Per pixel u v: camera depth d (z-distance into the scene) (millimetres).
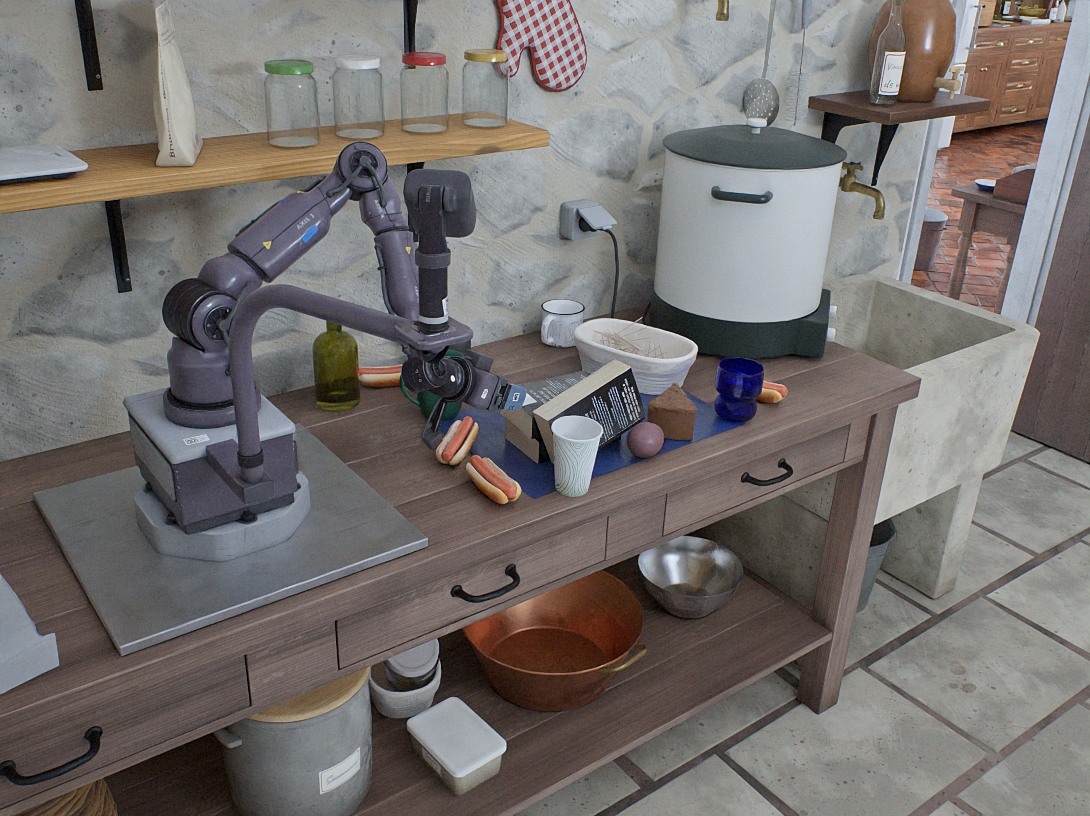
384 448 1756
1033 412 3731
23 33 1472
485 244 2093
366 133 1750
